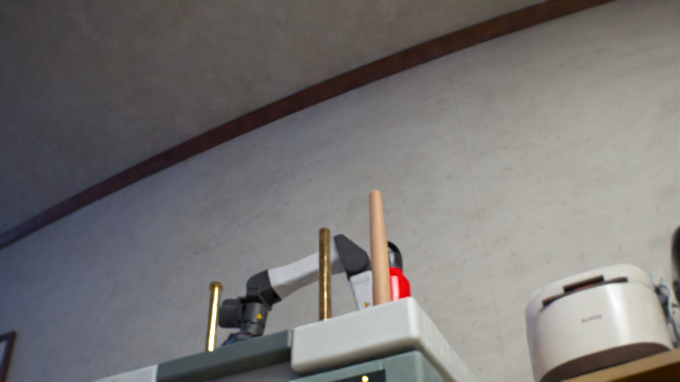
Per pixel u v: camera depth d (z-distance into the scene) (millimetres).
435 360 931
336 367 929
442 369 955
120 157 2608
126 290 2302
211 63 2246
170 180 2544
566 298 1066
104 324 2261
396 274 1206
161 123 2470
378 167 2042
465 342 1583
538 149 1794
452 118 2013
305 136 2292
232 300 1585
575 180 1682
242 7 2058
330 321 949
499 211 1744
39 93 2283
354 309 1790
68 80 2248
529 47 2034
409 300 908
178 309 2115
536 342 1091
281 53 2229
